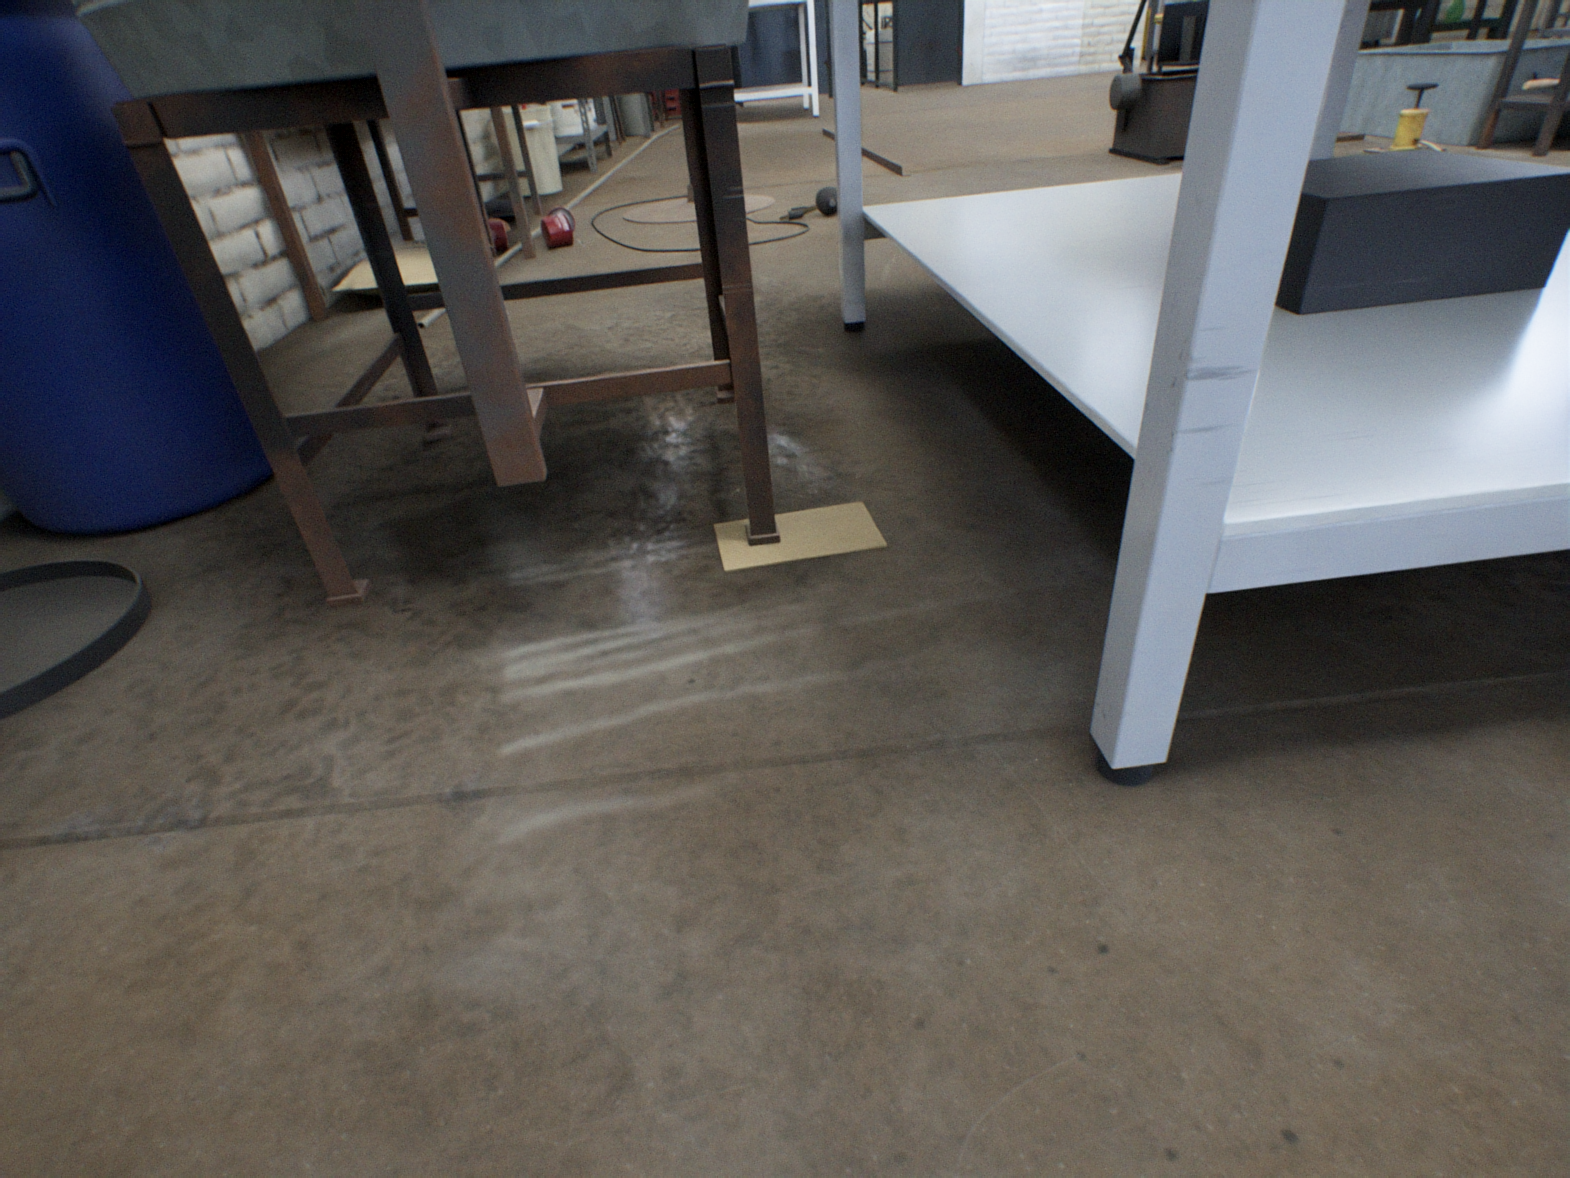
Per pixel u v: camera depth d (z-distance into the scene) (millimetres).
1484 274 871
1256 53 397
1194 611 577
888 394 1448
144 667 926
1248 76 402
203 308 813
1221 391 489
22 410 1093
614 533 1101
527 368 1749
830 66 9249
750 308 883
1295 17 390
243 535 1188
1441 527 558
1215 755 687
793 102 9384
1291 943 545
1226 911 568
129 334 1113
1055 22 9175
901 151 4505
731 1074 504
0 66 962
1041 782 678
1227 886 584
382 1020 552
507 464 777
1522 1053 477
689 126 1270
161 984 589
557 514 1162
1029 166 3631
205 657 933
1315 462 597
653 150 5778
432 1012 554
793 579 969
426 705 829
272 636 958
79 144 1027
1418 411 655
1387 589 858
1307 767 668
